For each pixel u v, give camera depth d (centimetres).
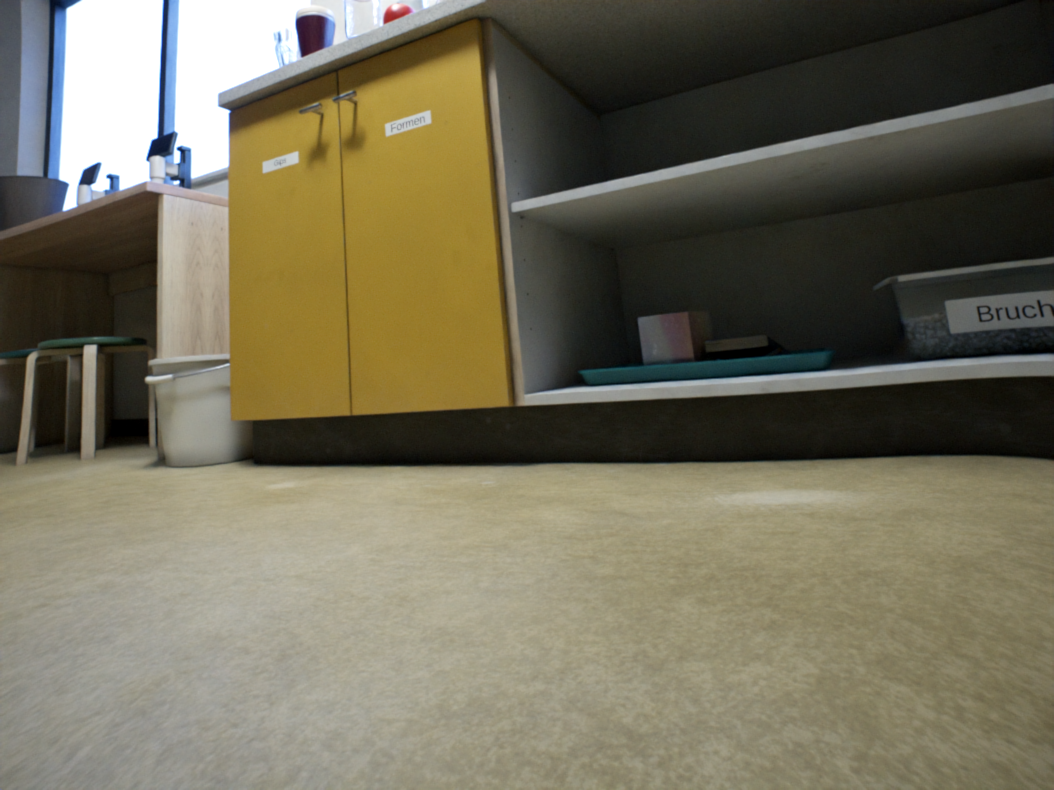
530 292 115.0
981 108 81.6
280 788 27.8
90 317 262.4
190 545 69.4
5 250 216.1
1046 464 74.0
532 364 110.9
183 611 48.9
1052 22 125.7
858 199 129.2
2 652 48.9
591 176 157.6
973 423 80.2
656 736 28.1
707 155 157.7
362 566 57.8
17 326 237.9
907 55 139.2
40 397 240.7
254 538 71.0
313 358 126.8
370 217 124.3
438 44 121.5
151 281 256.3
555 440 106.9
